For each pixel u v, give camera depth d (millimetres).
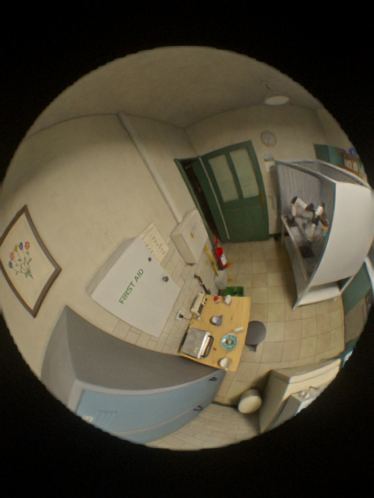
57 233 284
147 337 634
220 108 860
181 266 1059
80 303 346
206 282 1491
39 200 170
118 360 216
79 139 263
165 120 936
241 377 727
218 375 596
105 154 457
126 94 228
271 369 601
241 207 2110
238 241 2686
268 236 2189
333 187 179
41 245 199
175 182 1093
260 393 382
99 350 195
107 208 521
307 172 417
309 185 944
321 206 585
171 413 126
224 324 899
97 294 331
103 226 502
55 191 245
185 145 1404
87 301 380
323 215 588
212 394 505
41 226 202
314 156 636
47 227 233
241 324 819
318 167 609
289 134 708
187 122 1210
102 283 358
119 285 421
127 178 625
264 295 1492
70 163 277
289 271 1480
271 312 1228
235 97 516
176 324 907
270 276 1660
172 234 948
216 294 1799
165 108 651
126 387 102
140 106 463
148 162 742
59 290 265
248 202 1957
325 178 226
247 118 910
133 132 579
